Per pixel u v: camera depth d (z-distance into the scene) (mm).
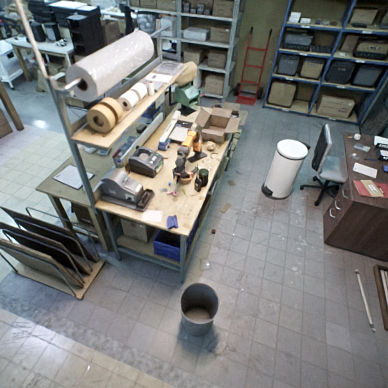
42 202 3232
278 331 2259
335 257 2791
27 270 2542
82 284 2417
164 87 2143
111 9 6958
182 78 2817
